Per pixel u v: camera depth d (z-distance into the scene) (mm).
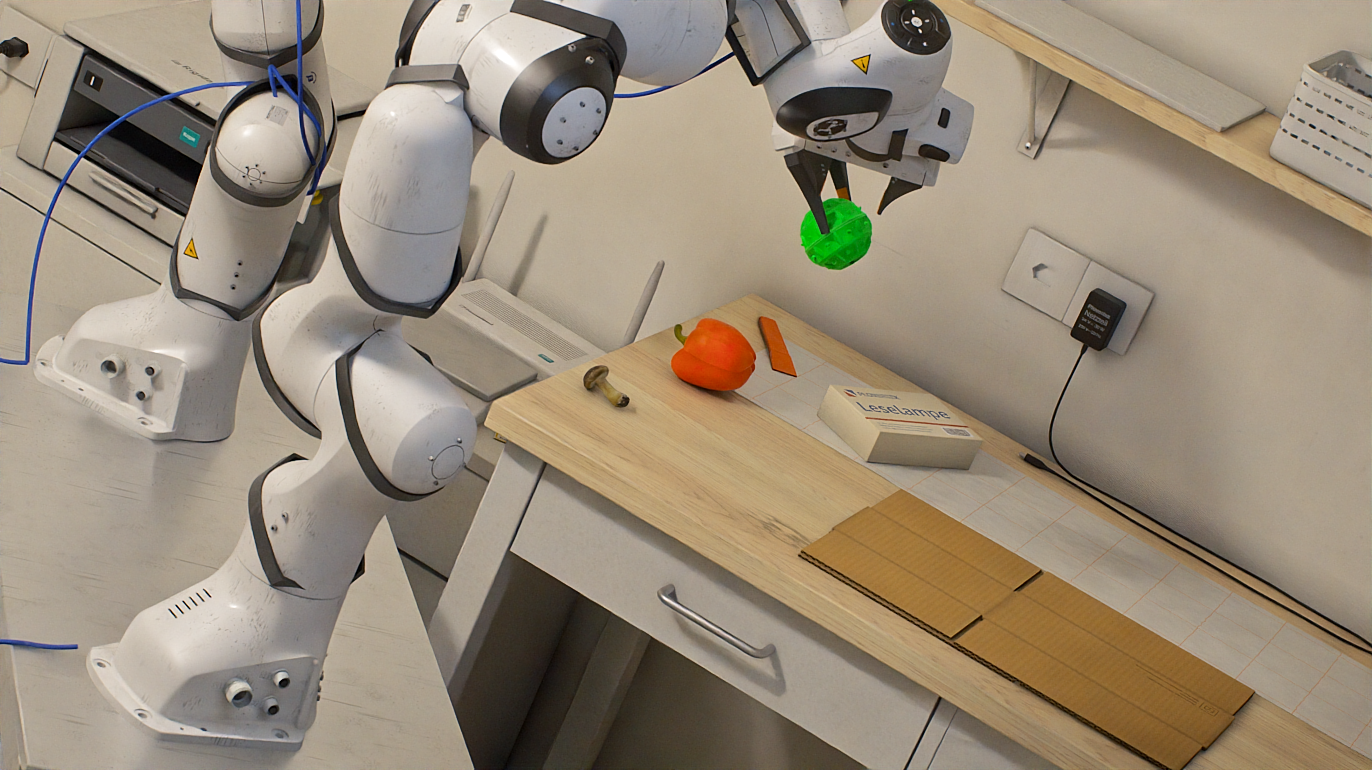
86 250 4037
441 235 2861
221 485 3469
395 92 2835
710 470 3604
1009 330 4056
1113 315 3954
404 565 3930
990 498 3849
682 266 4226
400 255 2855
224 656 2991
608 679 4279
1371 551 3917
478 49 2829
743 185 4169
